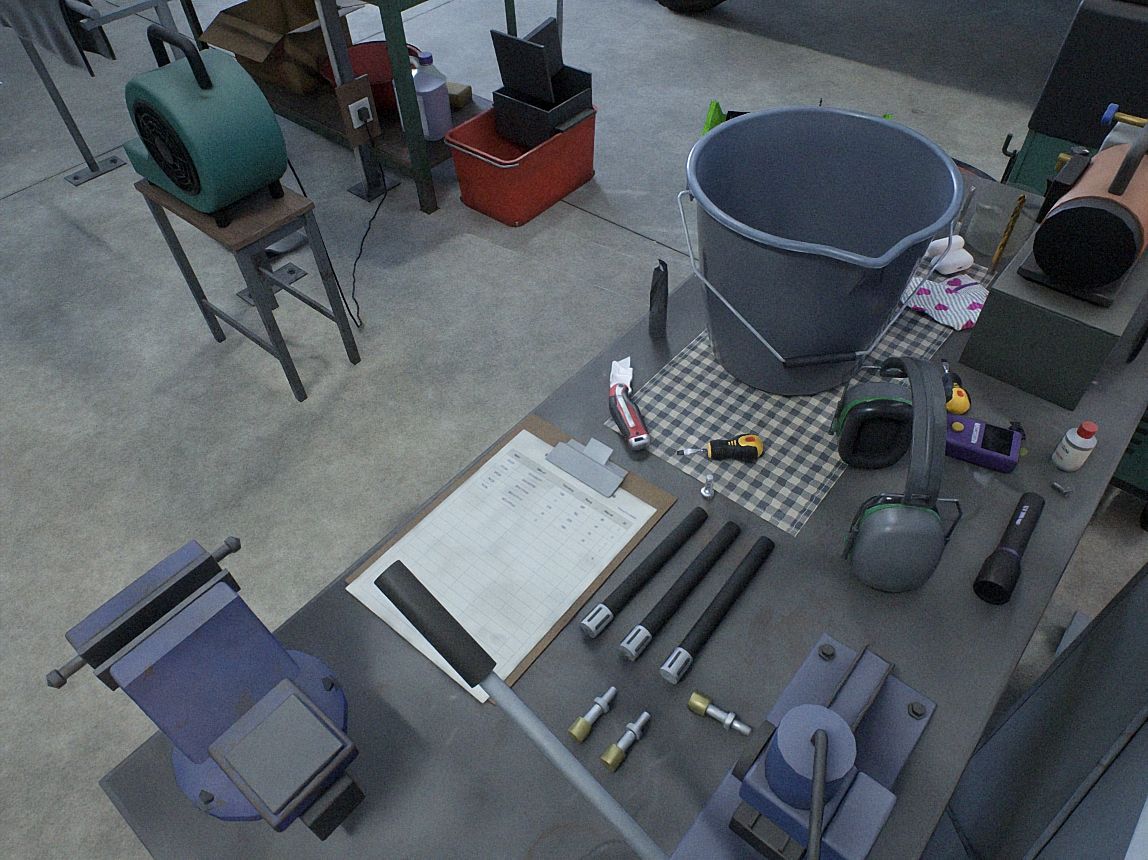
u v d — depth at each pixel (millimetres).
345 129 2804
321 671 790
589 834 698
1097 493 922
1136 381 1040
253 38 3068
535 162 2711
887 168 991
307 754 642
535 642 818
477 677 541
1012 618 821
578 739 740
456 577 874
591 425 1023
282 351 2141
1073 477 939
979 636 809
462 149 2702
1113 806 558
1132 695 664
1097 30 1344
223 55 1776
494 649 815
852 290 854
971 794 1102
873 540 784
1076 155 961
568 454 980
